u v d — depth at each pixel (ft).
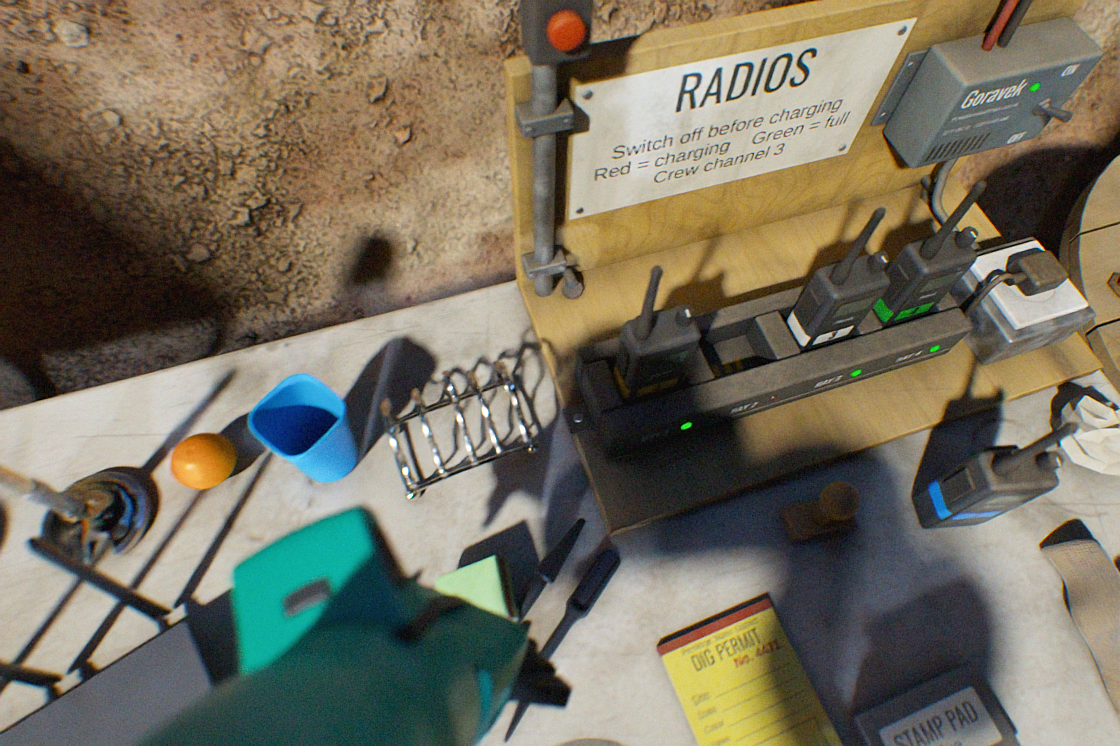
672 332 1.760
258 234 3.690
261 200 3.584
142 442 2.075
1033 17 2.008
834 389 2.193
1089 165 5.279
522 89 1.620
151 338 3.831
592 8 1.318
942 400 2.191
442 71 3.591
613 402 1.950
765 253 2.442
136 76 3.131
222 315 3.876
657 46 1.647
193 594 1.876
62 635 1.814
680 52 1.683
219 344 3.971
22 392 3.784
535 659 1.385
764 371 2.018
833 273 1.836
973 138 2.095
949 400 2.192
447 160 3.850
